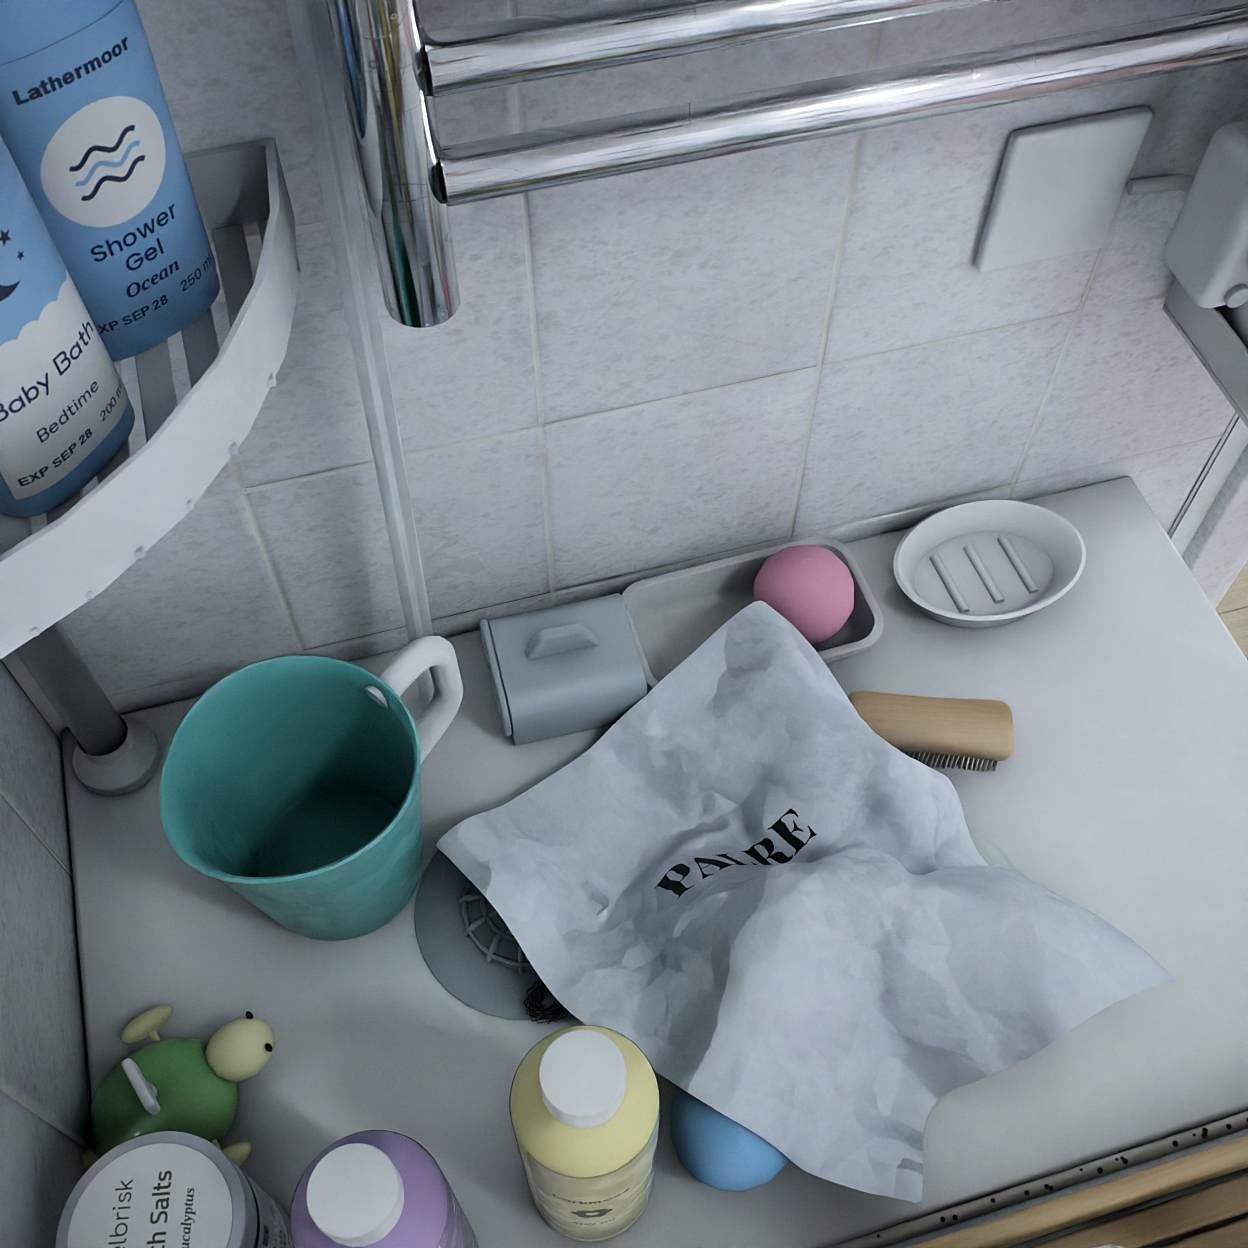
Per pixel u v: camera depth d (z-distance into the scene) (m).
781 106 0.501
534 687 0.774
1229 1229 0.653
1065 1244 0.649
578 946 0.717
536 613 0.803
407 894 0.733
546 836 0.751
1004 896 0.663
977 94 0.518
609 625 0.798
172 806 0.649
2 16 0.399
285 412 0.656
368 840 0.765
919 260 0.695
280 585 0.764
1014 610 0.852
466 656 0.837
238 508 0.701
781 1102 0.640
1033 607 0.830
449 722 0.758
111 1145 0.651
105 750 0.763
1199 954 0.738
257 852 0.759
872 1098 0.680
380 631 0.828
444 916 0.743
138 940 0.737
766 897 0.671
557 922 0.716
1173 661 0.840
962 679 0.831
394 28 0.428
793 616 0.799
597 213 0.610
